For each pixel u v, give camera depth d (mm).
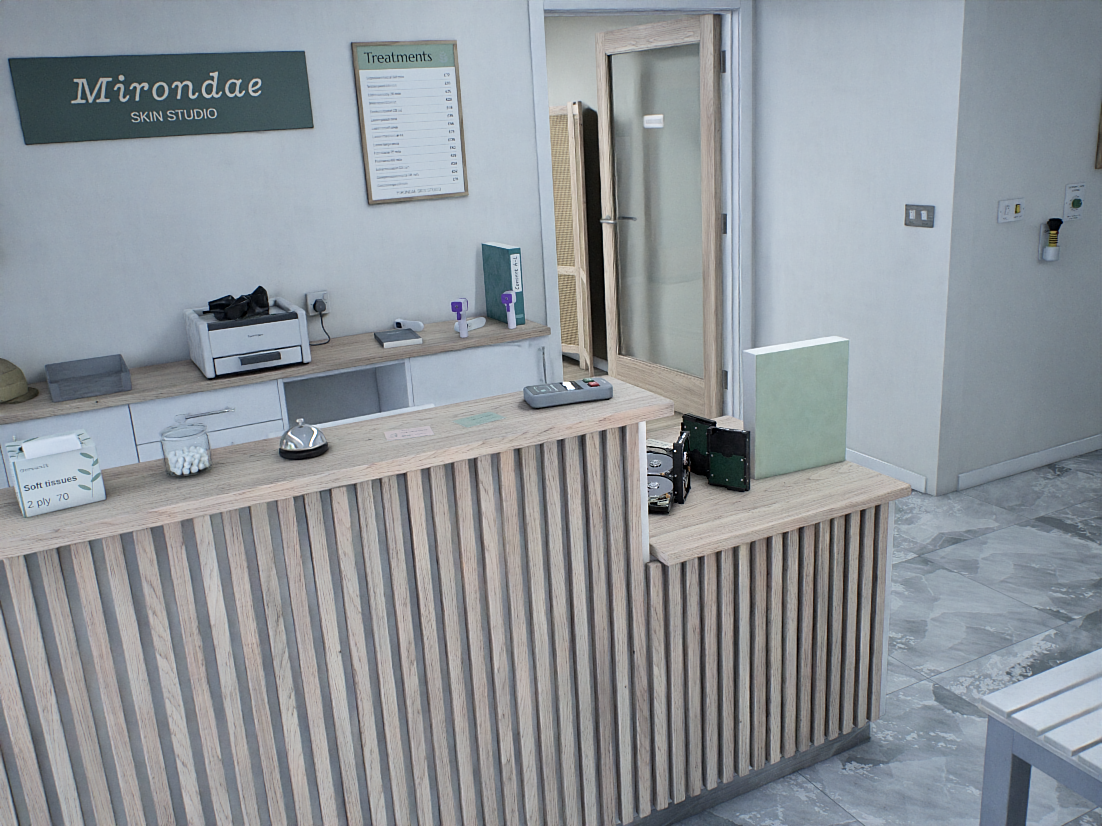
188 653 1691
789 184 4669
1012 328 4190
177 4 3563
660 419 5462
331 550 1790
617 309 5882
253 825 1821
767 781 2501
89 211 3587
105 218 3616
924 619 3238
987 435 4274
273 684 1799
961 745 2607
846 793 2453
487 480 1877
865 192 4257
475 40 4087
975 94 3789
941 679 2904
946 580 3487
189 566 1680
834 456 2534
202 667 1708
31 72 3397
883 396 4378
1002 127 3894
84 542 1572
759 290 5004
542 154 4323
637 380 5826
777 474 2478
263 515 1695
